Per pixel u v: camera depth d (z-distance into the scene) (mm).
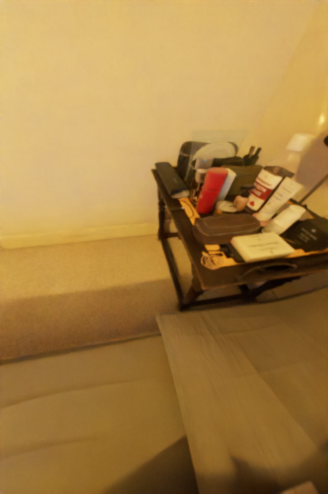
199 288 431
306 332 264
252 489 166
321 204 512
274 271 345
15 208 854
